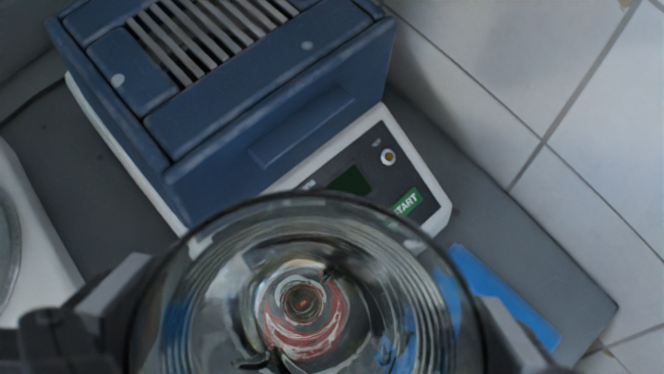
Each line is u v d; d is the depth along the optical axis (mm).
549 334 438
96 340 91
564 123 394
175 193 313
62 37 345
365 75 382
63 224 483
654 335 442
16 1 495
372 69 383
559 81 372
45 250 395
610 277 454
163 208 408
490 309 118
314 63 341
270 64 335
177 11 357
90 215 488
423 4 443
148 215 489
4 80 556
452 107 505
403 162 446
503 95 434
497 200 505
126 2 359
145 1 360
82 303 94
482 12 393
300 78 331
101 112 368
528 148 449
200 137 312
